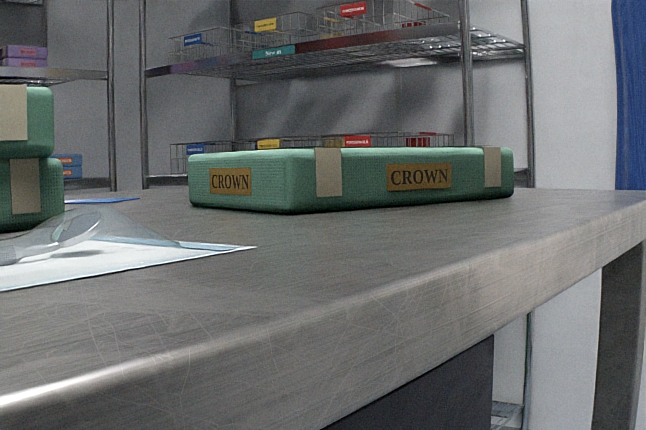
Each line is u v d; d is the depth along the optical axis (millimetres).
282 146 2425
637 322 577
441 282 200
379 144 2188
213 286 184
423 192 471
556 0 1788
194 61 2025
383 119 2170
